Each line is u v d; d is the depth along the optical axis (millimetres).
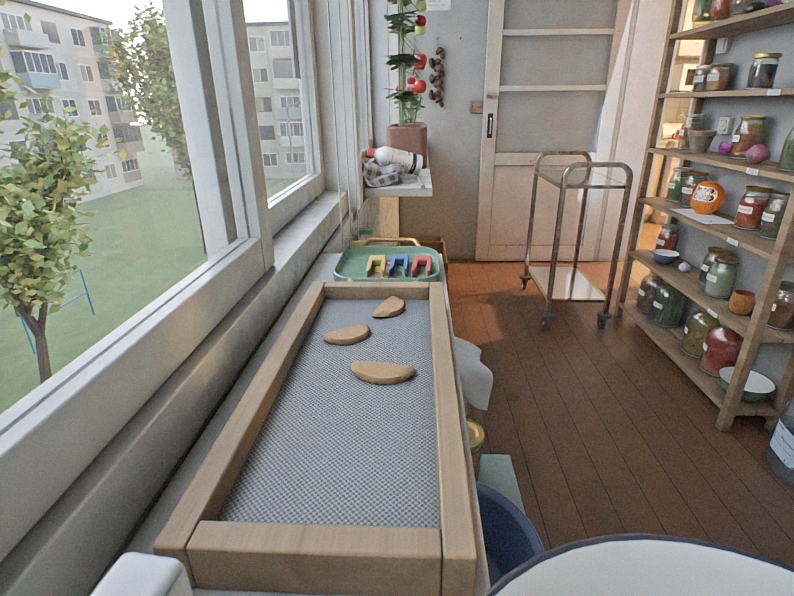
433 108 3281
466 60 3148
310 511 270
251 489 286
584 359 2239
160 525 280
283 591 238
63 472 238
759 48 1825
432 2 3017
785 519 1356
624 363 2199
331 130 1050
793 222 1402
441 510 249
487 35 3026
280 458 311
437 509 270
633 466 1573
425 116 3304
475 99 3245
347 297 566
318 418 351
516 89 3136
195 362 366
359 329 475
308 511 270
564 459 1610
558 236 2306
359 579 232
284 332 447
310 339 470
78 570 231
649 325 2356
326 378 403
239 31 466
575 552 171
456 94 3237
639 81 3108
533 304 2861
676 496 1448
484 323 2622
